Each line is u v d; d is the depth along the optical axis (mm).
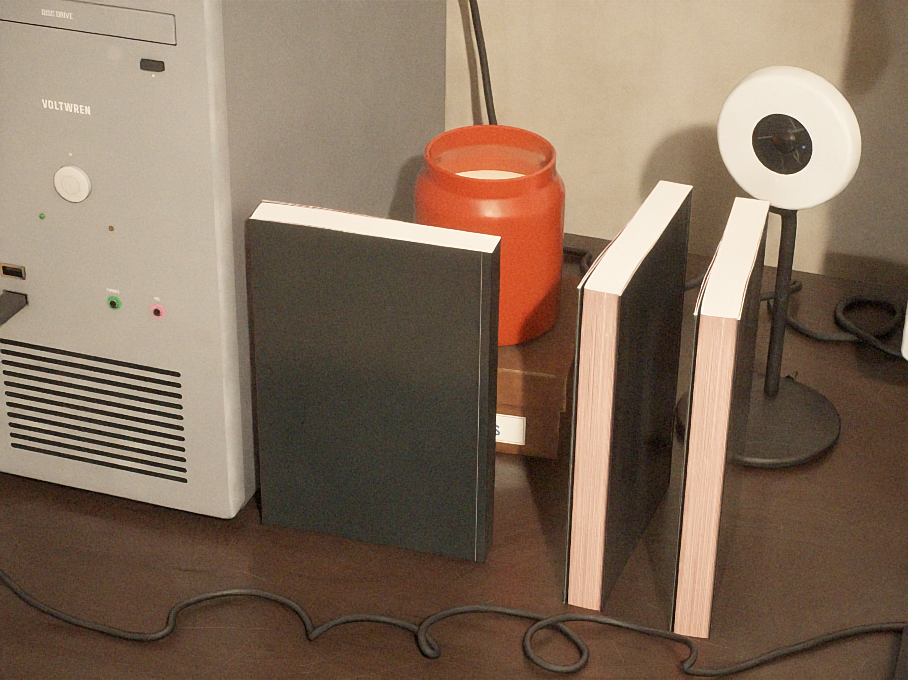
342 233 1165
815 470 1341
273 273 1191
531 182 1291
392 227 1169
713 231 1656
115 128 1156
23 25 1143
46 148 1178
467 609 1199
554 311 1351
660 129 1628
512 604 1217
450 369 1189
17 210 1206
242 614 1205
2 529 1274
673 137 1628
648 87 1614
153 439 1256
